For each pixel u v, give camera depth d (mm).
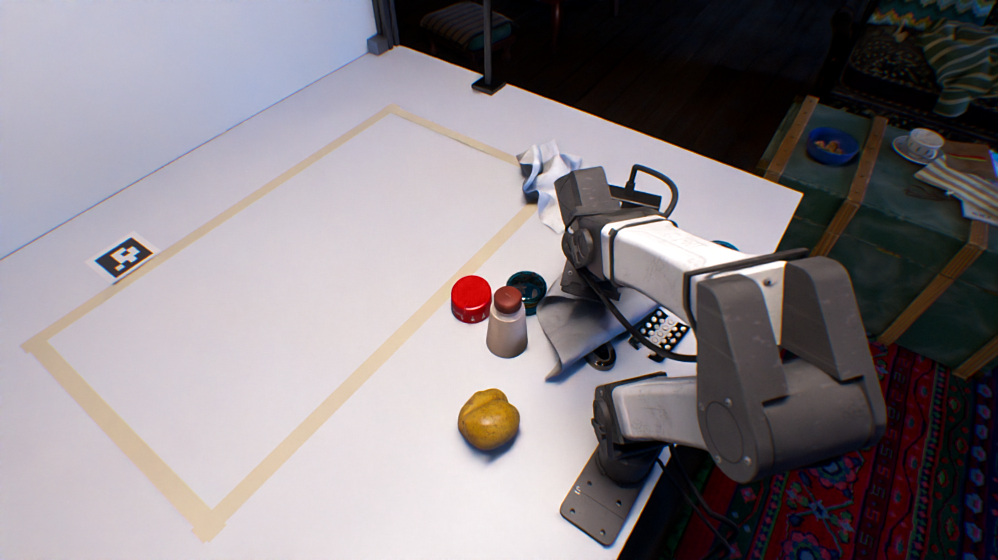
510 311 699
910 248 1428
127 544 601
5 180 852
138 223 954
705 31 3109
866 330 1669
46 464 662
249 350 775
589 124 1156
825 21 3214
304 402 721
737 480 323
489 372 751
